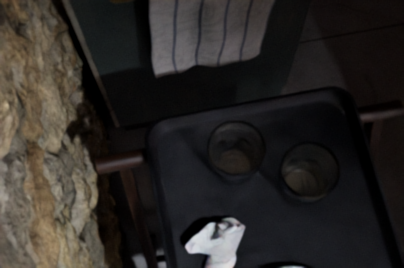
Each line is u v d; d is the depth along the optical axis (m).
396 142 1.720
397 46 1.830
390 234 0.830
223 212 0.858
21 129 0.734
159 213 0.838
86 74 1.580
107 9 1.088
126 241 1.625
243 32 1.127
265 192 0.868
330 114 0.910
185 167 0.882
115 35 1.180
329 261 0.832
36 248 0.712
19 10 0.898
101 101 1.722
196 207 0.861
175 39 1.102
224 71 1.440
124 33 1.180
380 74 1.797
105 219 1.365
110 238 1.365
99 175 1.402
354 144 0.891
